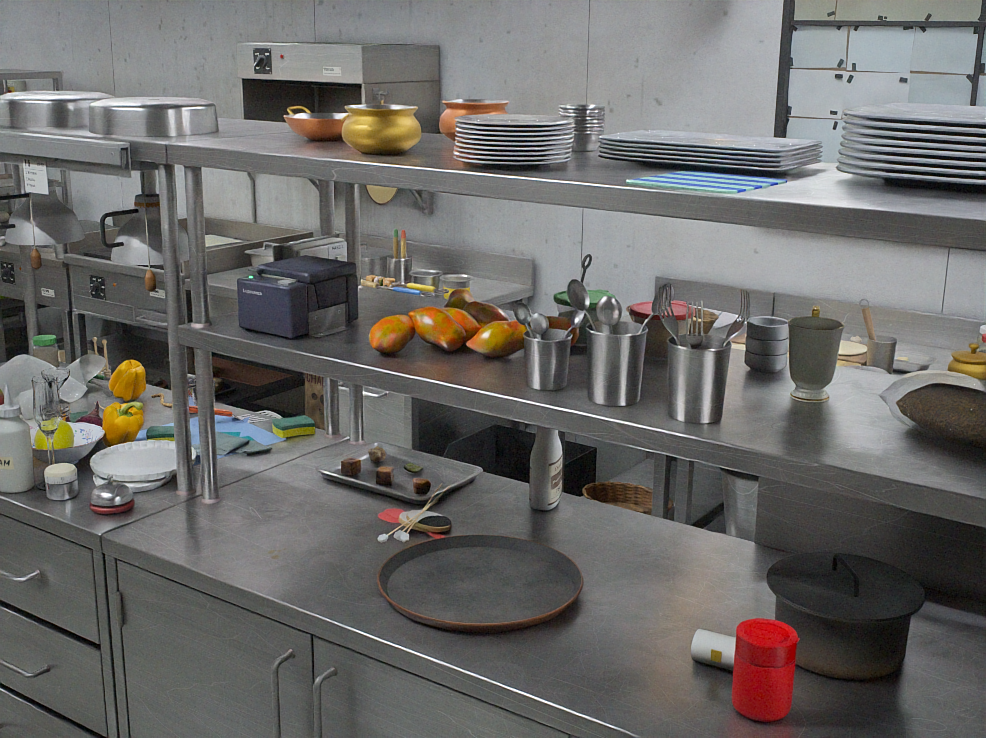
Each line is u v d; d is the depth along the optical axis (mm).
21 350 5592
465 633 1910
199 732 2225
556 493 2404
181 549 2202
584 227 4324
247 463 2636
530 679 1777
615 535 2286
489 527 2315
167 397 3094
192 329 2307
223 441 2725
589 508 2412
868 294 3783
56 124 2543
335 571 2121
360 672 1937
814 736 1643
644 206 1695
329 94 4853
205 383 2350
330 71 4272
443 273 4682
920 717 1691
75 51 5724
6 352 5529
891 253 3715
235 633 2100
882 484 1582
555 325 2141
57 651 2443
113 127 2368
